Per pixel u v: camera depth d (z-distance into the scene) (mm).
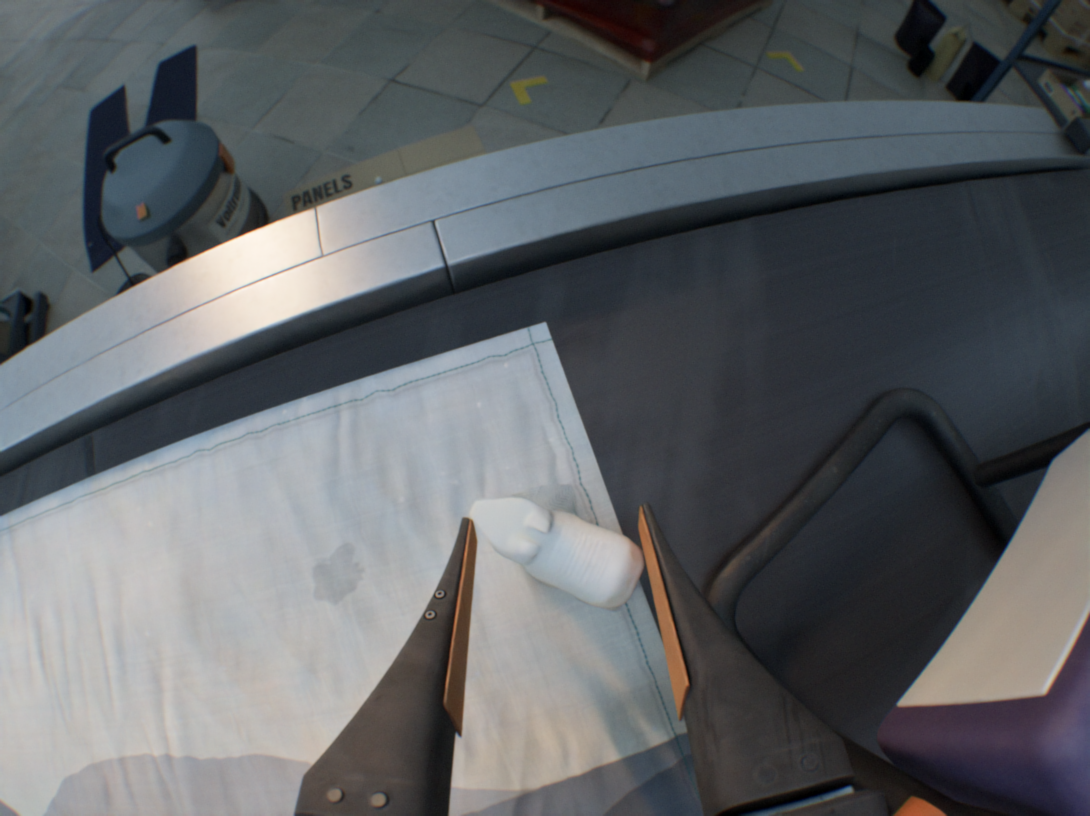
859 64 1556
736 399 257
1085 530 98
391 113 1389
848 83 1514
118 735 195
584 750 209
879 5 1735
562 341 263
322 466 243
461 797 201
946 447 241
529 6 1527
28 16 1928
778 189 279
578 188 269
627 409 254
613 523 238
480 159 274
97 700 200
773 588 231
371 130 1369
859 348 267
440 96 1409
